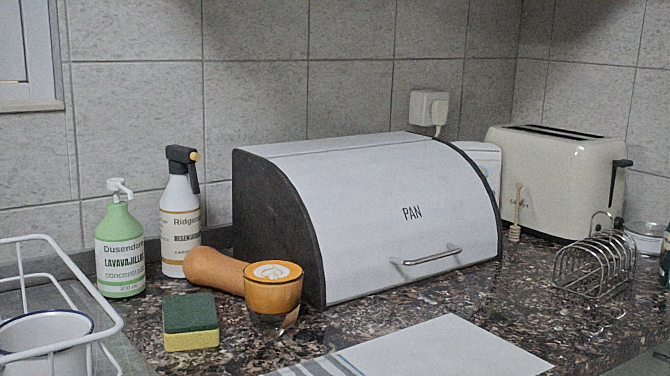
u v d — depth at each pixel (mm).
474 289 959
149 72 968
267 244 962
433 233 987
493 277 1008
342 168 971
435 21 1292
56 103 894
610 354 791
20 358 501
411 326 835
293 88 1127
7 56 895
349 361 744
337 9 1145
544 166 1166
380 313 870
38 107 881
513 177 1225
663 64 1203
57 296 884
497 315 875
